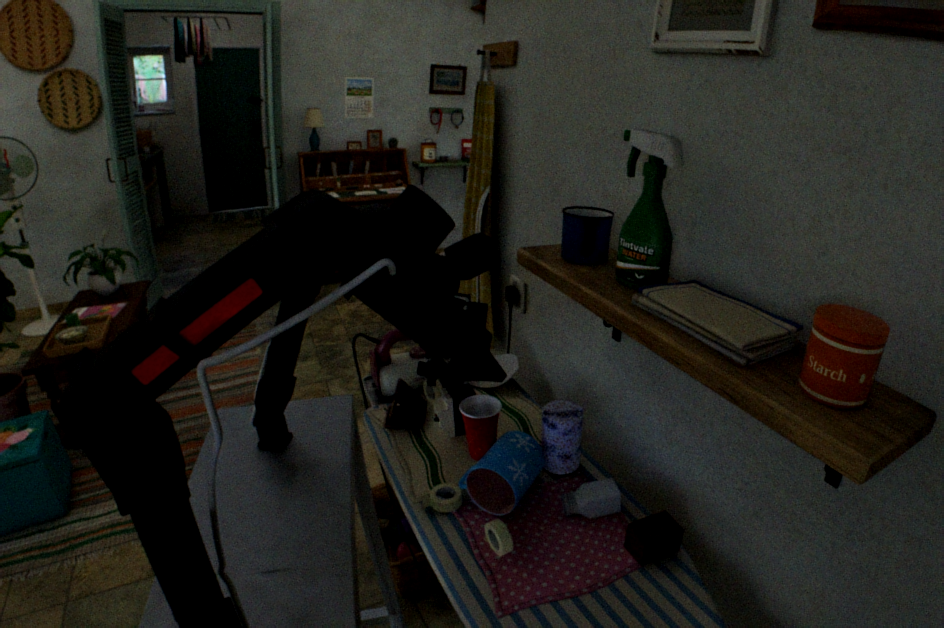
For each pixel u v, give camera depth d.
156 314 0.313
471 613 0.670
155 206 4.535
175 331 0.314
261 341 0.357
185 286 0.335
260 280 0.355
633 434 1.040
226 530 0.680
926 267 0.552
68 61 2.178
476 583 0.719
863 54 0.544
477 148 1.247
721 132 0.727
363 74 3.644
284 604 0.603
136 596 1.247
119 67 2.331
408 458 0.932
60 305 2.658
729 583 0.912
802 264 0.675
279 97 3.270
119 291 2.164
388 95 3.863
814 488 0.731
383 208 0.428
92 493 1.519
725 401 0.831
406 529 1.681
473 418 0.910
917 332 0.575
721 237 0.769
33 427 1.363
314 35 3.248
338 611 0.620
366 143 3.917
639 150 0.728
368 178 3.894
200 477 0.758
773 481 0.787
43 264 2.499
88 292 2.090
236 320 0.354
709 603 0.763
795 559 0.783
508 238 1.299
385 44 3.649
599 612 0.717
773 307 0.725
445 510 0.828
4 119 2.021
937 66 0.486
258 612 0.579
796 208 0.663
